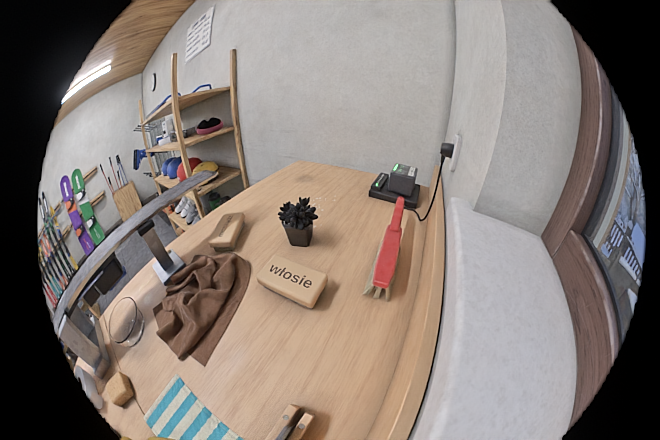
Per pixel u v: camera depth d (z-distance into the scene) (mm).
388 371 227
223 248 404
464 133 316
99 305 671
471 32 187
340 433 149
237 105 944
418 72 539
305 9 484
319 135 875
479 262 139
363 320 300
